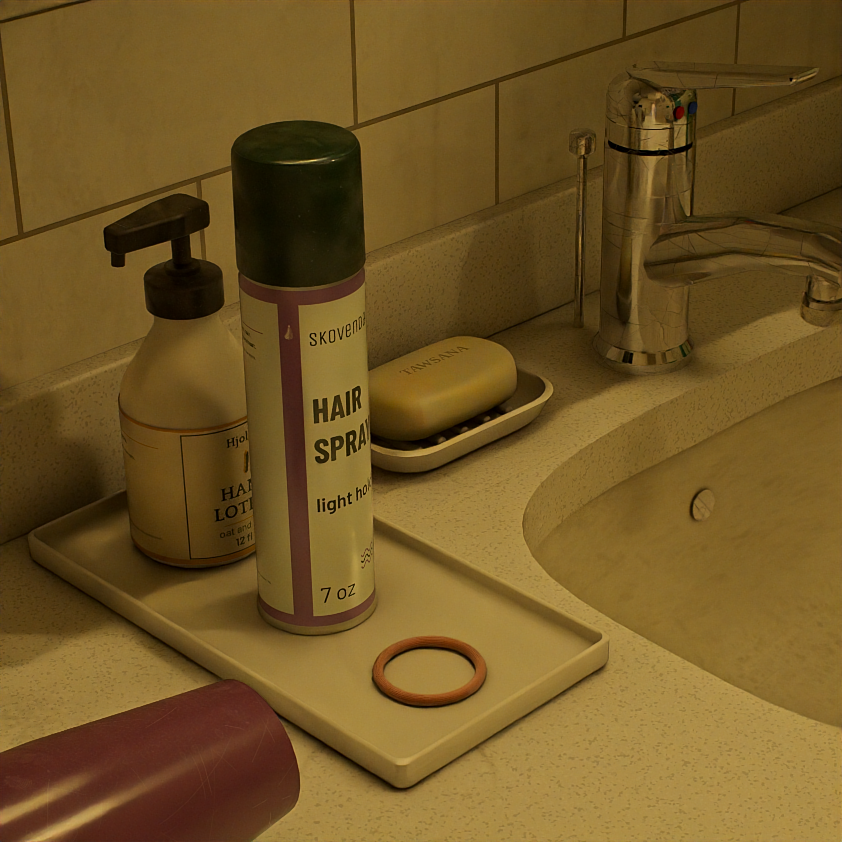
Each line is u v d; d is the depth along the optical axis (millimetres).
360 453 878
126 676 890
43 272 967
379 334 1110
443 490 1024
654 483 1125
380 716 854
